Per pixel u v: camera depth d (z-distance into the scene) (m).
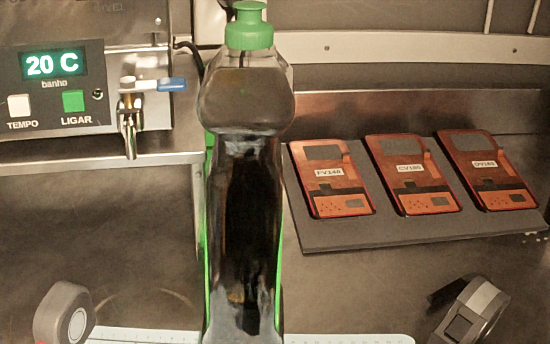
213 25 0.649
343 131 0.776
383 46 0.740
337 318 0.546
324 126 0.768
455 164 0.711
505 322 0.543
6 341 0.501
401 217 0.655
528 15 0.752
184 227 0.639
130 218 0.647
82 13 0.452
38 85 0.479
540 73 0.806
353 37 0.728
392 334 0.527
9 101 0.477
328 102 0.750
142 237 0.623
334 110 0.757
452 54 0.759
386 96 0.756
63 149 0.521
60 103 0.492
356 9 0.719
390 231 0.636
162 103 0.509
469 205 0.676
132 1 0.454
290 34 0.714
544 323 0.541
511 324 0.541
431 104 0.772
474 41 0.752
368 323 0.542
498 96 0.780
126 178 0.704
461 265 0.606
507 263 0.609
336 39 0.726
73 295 0.471
